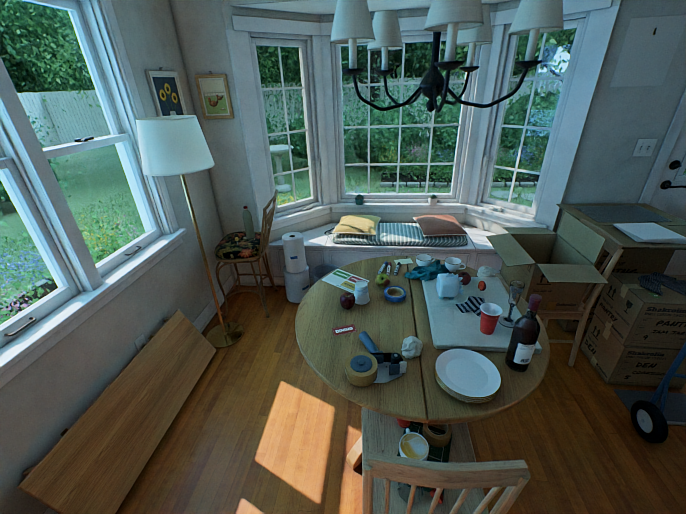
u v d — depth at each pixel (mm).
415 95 1036
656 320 1734
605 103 2108
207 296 2641
